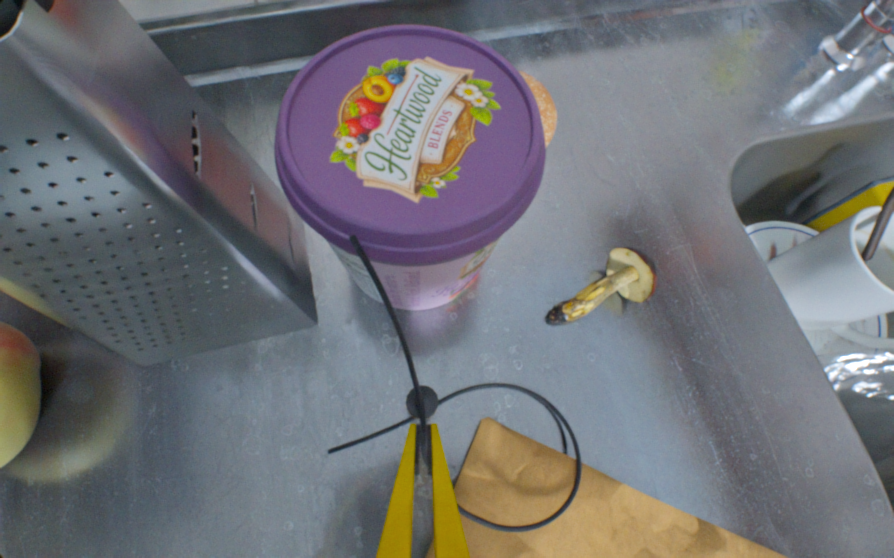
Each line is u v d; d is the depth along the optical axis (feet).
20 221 0.390
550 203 0.939
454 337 0.816
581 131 1.019
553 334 0.829
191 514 0.683
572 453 0.750
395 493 0.444
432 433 0.586
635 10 1.179
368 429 0.747
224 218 0.509
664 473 0.746
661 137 1.027
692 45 1.155
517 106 0.564
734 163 1.016
